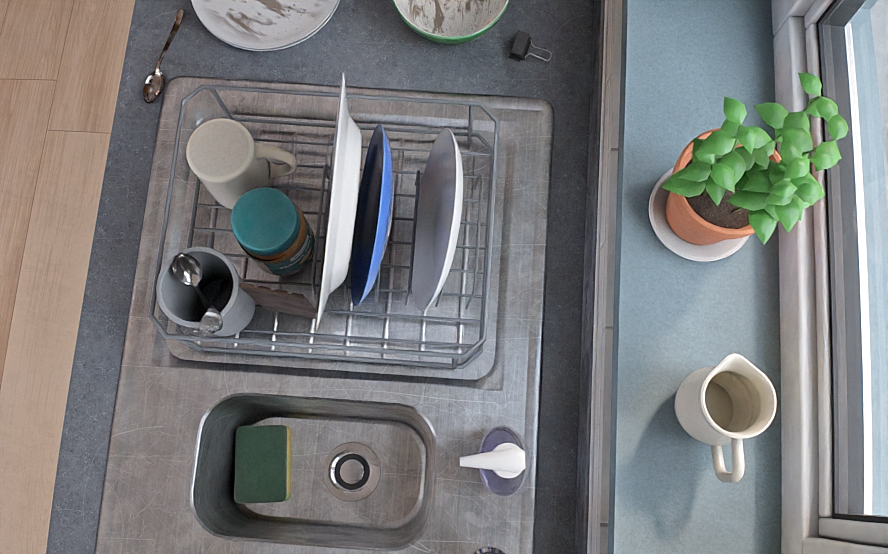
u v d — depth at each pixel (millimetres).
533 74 1028
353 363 958
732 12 888
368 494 1033
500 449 799
